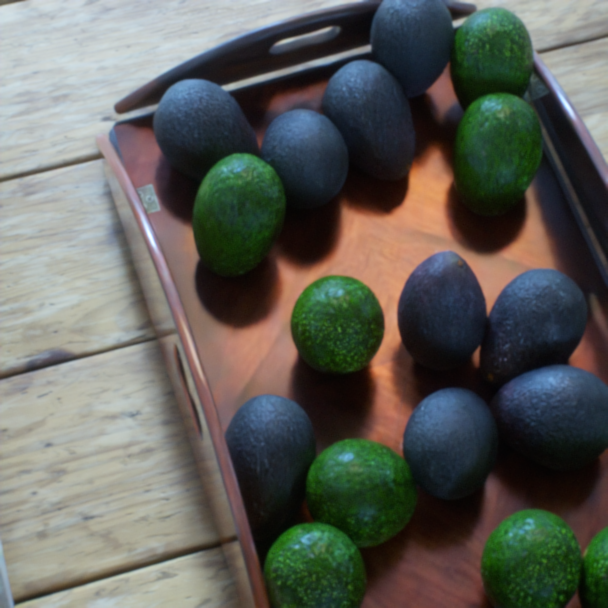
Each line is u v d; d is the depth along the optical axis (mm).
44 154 1470
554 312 1320
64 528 1305
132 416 1353
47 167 1465
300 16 1446
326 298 1296
